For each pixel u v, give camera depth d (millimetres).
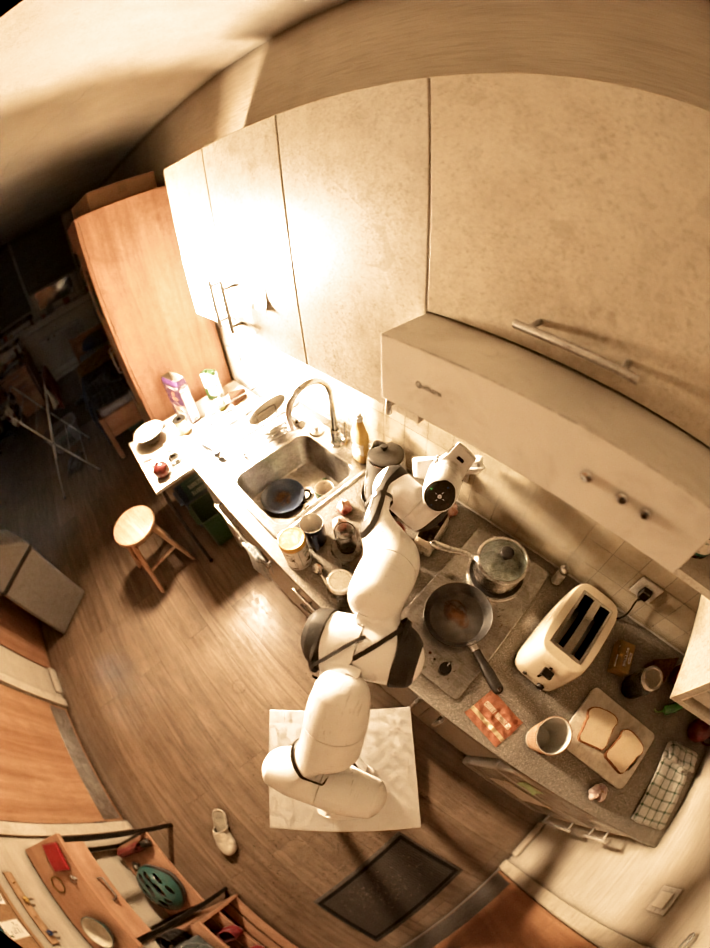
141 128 1069
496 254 393
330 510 1264
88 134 786
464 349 449
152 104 785
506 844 974
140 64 400
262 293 840
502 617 961
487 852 959
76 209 1278
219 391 2041
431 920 700
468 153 317
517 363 425
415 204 420
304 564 1094
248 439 1543
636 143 180
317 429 1539
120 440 3036
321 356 822
